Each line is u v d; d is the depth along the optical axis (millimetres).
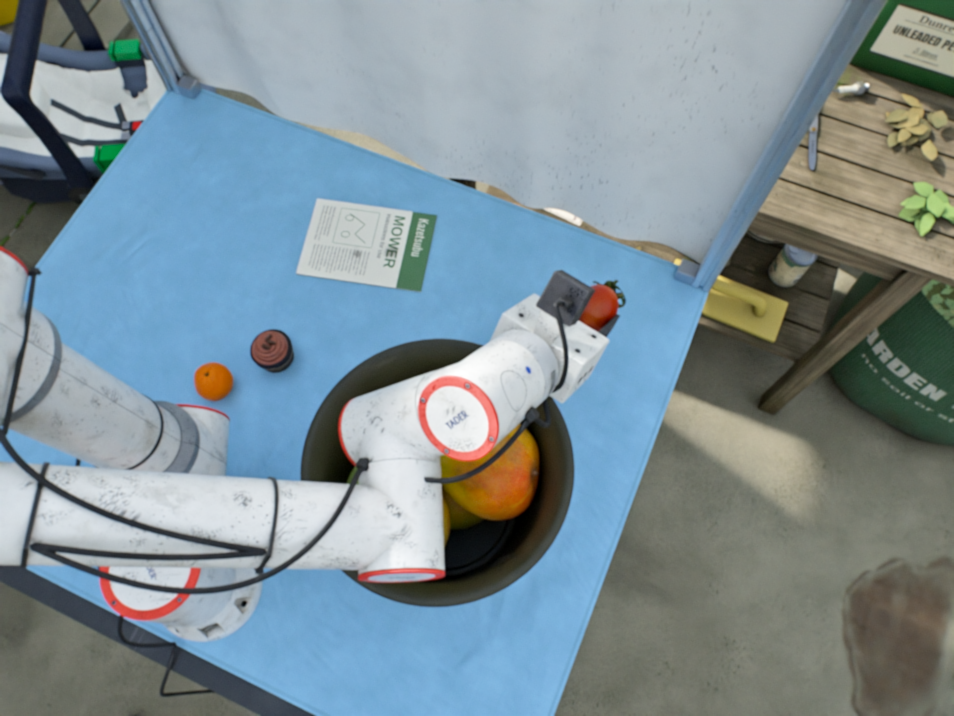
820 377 1973
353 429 739
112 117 2116
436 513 705
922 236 1255
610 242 1282
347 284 1252
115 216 1301
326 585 1074
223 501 615
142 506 584
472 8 988
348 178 1330
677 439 1911
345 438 745
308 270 1257
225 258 1270
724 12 841
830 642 1731
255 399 1177
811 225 1262
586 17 927
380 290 1248
